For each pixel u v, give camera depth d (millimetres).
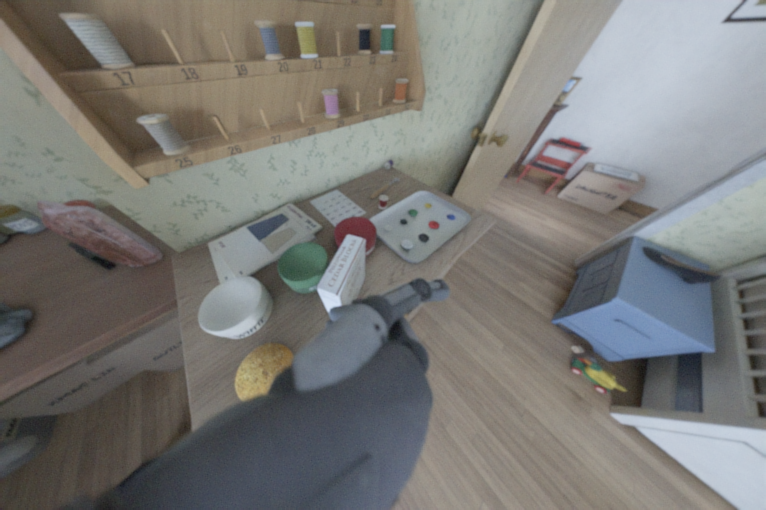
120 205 302
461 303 1248
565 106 1817
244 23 212
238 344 272
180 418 877
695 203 925
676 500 713
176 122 197
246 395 210
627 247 1122
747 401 610
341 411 55
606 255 1248
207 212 391
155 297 491
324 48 274
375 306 94
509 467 771
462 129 870
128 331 528
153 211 334
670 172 1640
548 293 1293
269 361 228
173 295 495
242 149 212
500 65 751
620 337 926
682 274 936
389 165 619
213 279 346
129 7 166
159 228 355
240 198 417
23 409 737
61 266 561
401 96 325
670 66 1424
